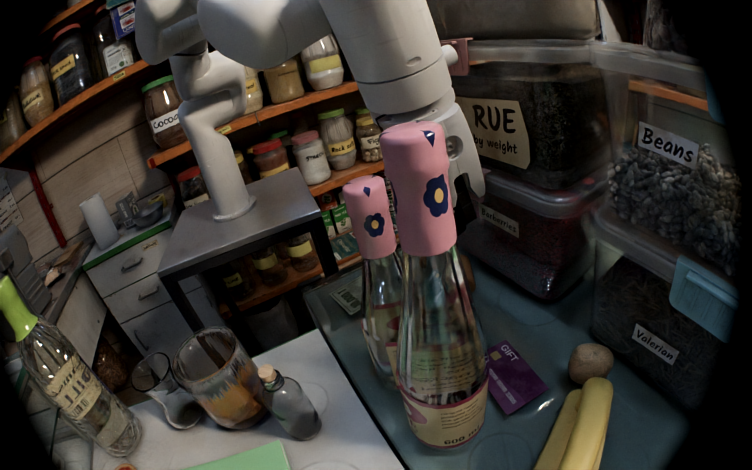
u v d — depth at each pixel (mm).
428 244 172
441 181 160
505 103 307
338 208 1730
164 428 333
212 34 243
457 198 298
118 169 1255
